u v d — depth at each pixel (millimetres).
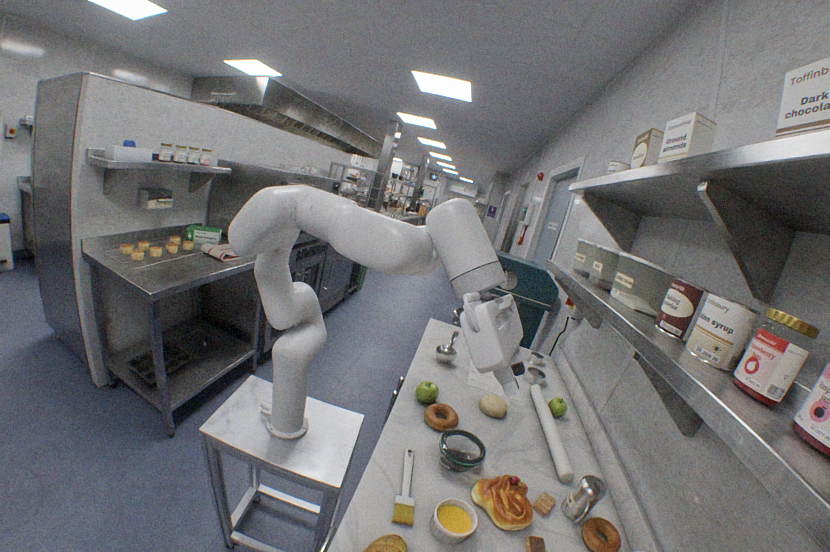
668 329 493
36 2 1074
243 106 4671
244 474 1276
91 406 1195
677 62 785
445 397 957
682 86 759
